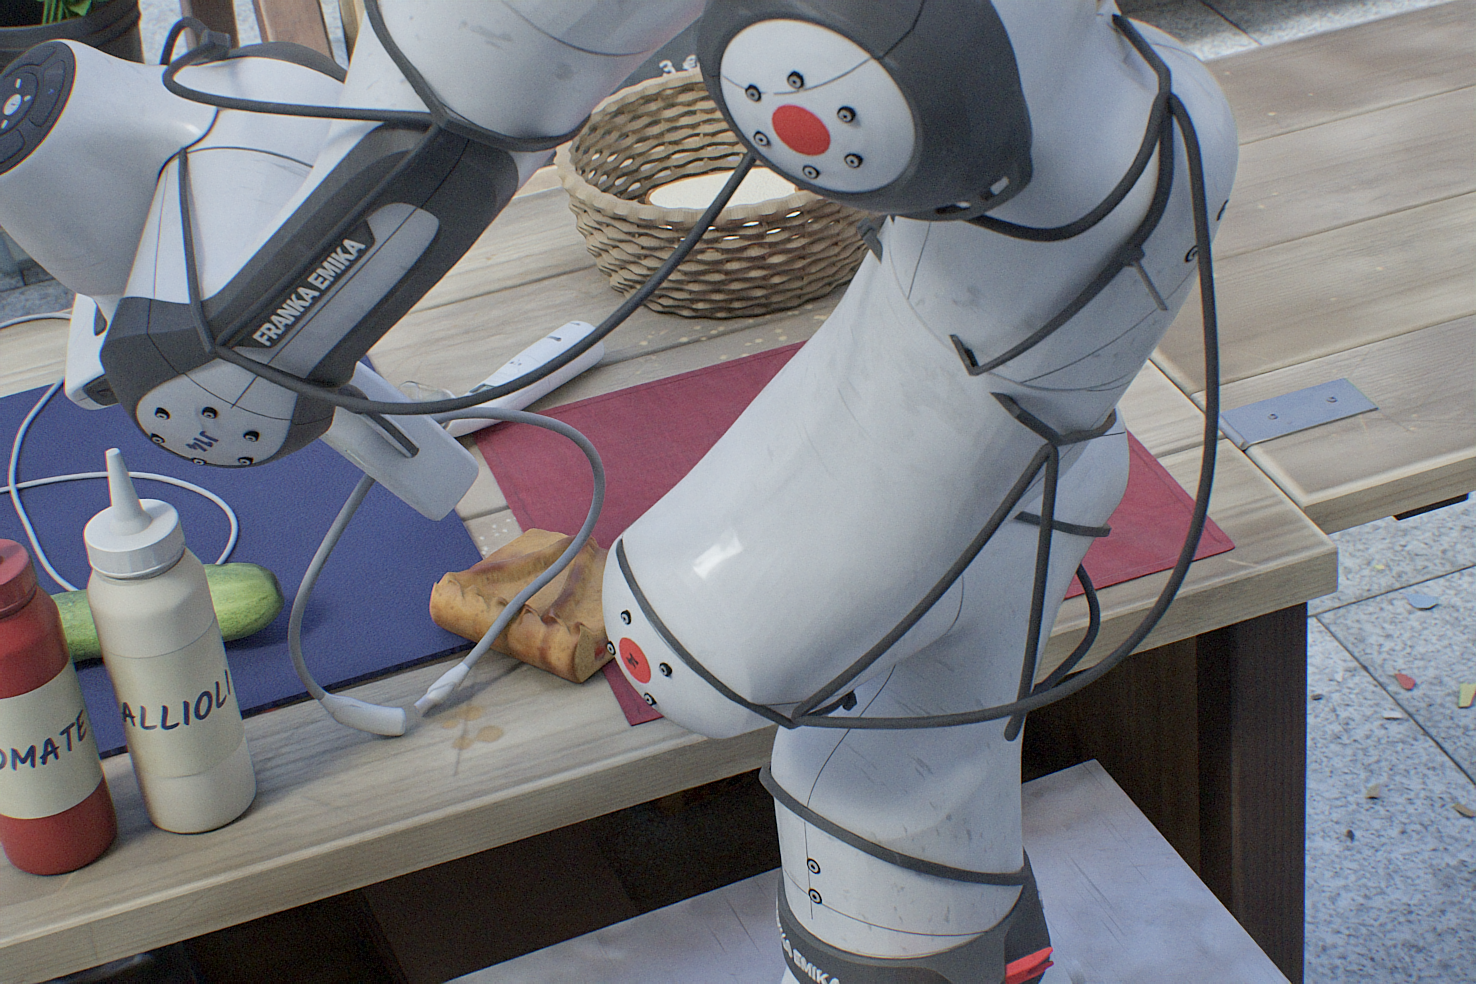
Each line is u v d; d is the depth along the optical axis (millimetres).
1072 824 1557
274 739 1551
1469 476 1676
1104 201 944
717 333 1877
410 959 1912
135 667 1429
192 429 1181
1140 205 961
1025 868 1318
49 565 1707
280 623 1636
